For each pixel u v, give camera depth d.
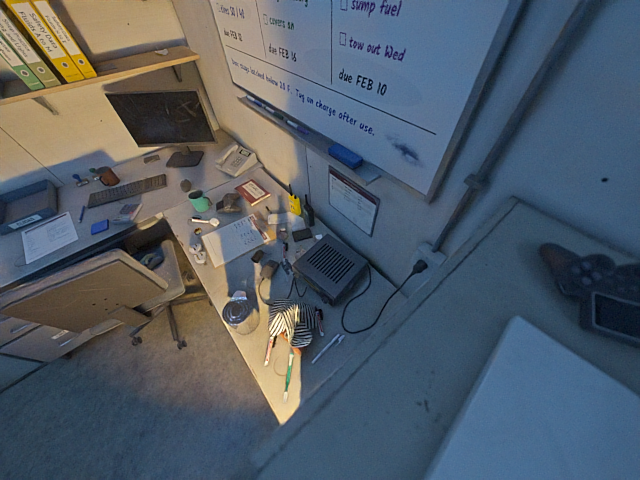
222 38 1.042
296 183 1.291
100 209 1.298
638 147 0.322
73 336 1.373
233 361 1.472
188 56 1.285
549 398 0.251
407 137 0.579
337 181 0.950
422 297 0.344
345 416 0.259
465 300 0.340
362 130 0.683
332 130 0.788
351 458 0.238
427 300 0.341
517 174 0.454
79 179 1.413
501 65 0.389
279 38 0.751
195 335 1.576
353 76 0.608
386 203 0.799
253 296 0.957
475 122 0.463
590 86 0.327
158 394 1.369
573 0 0.300
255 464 0.236
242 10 0.823
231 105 1.434
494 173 0.485
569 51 0.325
